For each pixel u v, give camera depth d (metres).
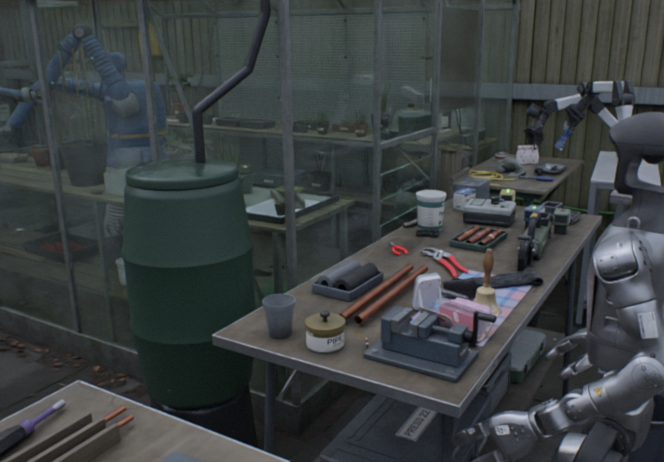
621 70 4.172
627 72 4.165
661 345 1.022
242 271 2.013
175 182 1.844
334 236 4.573
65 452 0.932
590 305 1.181
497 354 1.367
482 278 1.779
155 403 2.157
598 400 1.071
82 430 0.957
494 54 4.566
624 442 1.229
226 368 2.045
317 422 2.512
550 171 3.332
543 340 2.386
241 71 2.006
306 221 2.375
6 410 2.606
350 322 1.525
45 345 3.162
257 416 2.515
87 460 0.930
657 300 1.106
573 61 4.306
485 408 1.812
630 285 1.035
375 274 1.754
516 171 3.369
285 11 1.991
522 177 3.229
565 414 1.109
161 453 0.951
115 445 0.970
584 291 3.257
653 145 1.084
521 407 2.065
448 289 1.655
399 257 1.975
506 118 4.253
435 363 1.306
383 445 1.633
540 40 4.383
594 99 3.412
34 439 0.986
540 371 2.287
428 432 1.686
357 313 1.575
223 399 2.080
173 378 2.007
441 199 2.197
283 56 2.035
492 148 4.326
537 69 4.441
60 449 0.924
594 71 4.263
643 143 1.093
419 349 1.319
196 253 1.889
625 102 3.134
